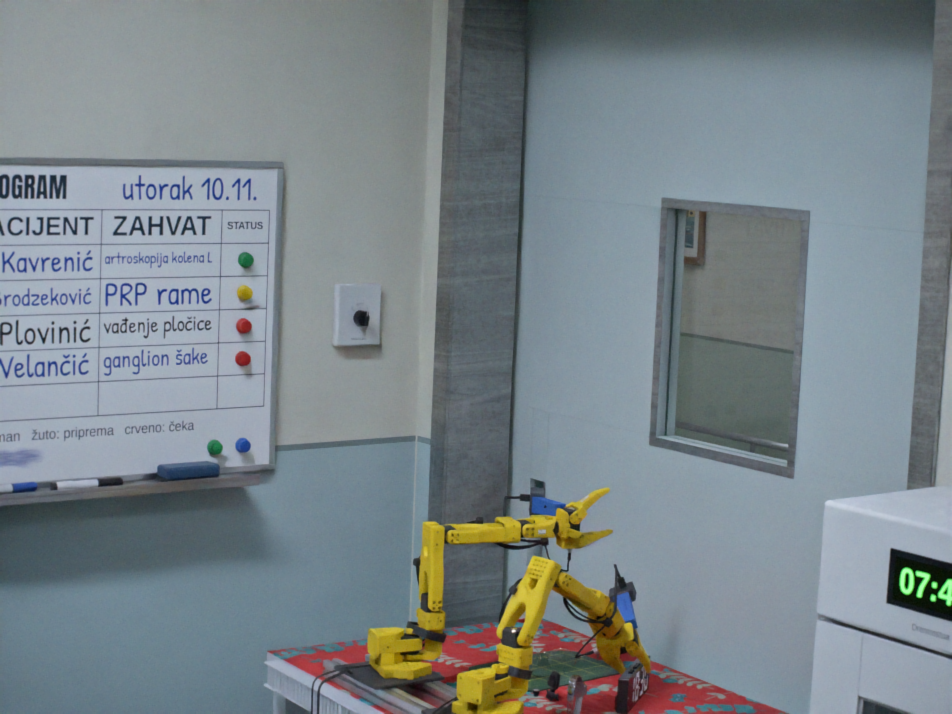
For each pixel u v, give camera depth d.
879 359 3.107
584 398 3.718
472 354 3.807
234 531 3.653
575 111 3.707
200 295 3.535
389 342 3.816
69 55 3.333
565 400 3.765
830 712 2.238
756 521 3.350
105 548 3.492
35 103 3.306
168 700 3.608
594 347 3.688
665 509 3.541
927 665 2.115
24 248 3.314
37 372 3.357
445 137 3.750
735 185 3.361
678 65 3.467
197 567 3.613
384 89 3.737
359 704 3.155
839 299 3.173
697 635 3.482
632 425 3.607
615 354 3.639
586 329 3.705
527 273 3.847
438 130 3.784
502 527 3.243
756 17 3.301
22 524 3.386
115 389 3.453
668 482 3.532
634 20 3.558
